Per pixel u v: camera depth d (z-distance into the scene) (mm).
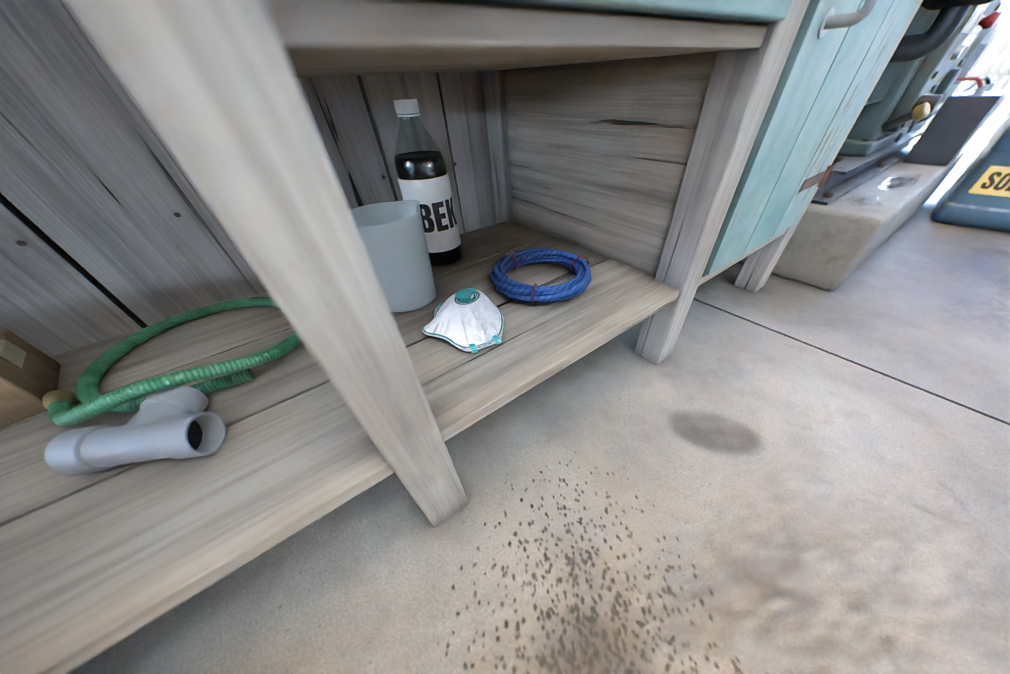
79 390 402
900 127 865
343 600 394
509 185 800
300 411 383
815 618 363
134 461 319
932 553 406
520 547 431
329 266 190
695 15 264
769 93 390
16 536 285
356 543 443
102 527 288
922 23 720
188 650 365
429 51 198
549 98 597
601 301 541
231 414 384
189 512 295
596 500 474
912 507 449
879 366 658
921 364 658
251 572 421
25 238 455
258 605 394
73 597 248
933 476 481
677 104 445
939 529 427
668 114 459
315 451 339
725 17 283
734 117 393
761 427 559
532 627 368
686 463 513
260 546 278
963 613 361
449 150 743
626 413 593
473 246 744
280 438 354
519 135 699
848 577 391
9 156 415
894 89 814
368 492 498
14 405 380
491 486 497
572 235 717
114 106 442
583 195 642
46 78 402
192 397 365
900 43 648
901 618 360
